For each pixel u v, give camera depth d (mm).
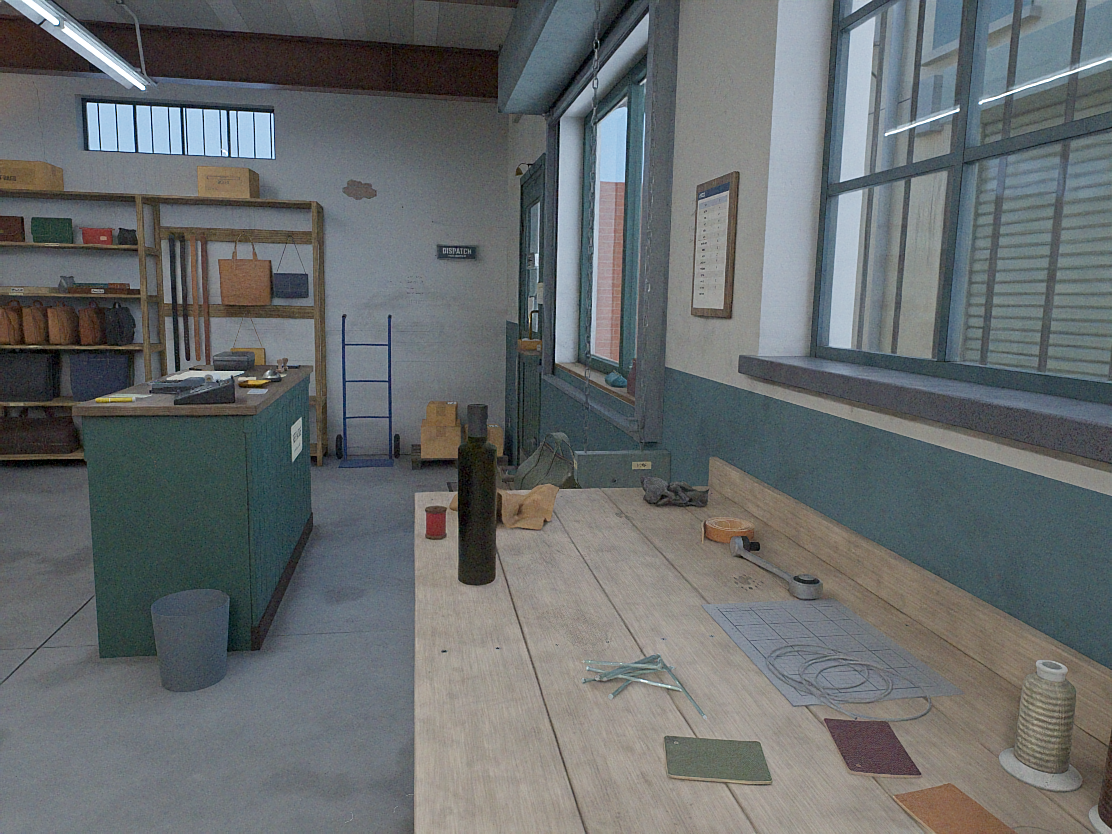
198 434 2771
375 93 5401
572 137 4099
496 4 3702
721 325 1942
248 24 4999
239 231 6053
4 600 3326
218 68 5209
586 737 833
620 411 2902
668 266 2337
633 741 828
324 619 3201
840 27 1627
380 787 2121
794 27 1644
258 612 2922
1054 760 764
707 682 959
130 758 2228
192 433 2767
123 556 2787
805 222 1709
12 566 3731
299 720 2444
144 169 5903
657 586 1275
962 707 912
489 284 6459
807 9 1643
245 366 3931
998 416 980
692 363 2146
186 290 6013
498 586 1261
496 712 880
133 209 5929
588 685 945
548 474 2974
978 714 897
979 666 1017
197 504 2804
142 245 5591
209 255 6065
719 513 1720
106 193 5506
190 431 2765
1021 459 982
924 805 727
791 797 740
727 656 1030
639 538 1528
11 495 4990
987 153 1211
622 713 883
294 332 6253
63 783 2110
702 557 1423
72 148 5801
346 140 6114
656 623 1130
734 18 1856
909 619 1163
